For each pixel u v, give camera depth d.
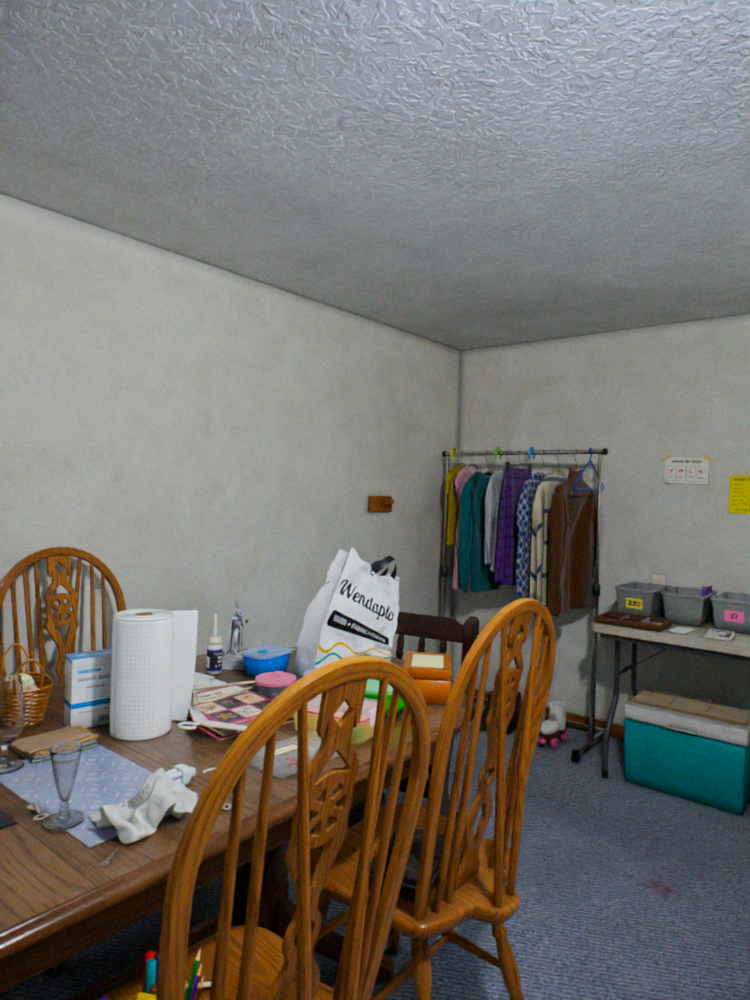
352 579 2.120
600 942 2.001
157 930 1.996
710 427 3.430
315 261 2.747
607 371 3.774
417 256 2.653
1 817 1.154
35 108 1.677
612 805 2.893
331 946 1.827
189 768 1.312
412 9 1.293
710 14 1.283
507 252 2.580
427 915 1.402
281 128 1.737
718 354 3.410
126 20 1.348
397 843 1.084
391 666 0.947
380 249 2.588
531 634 4.049
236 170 1.975
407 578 4.003
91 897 0.953
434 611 4.239
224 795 0.765
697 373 3.473
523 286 2.995
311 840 0.903
